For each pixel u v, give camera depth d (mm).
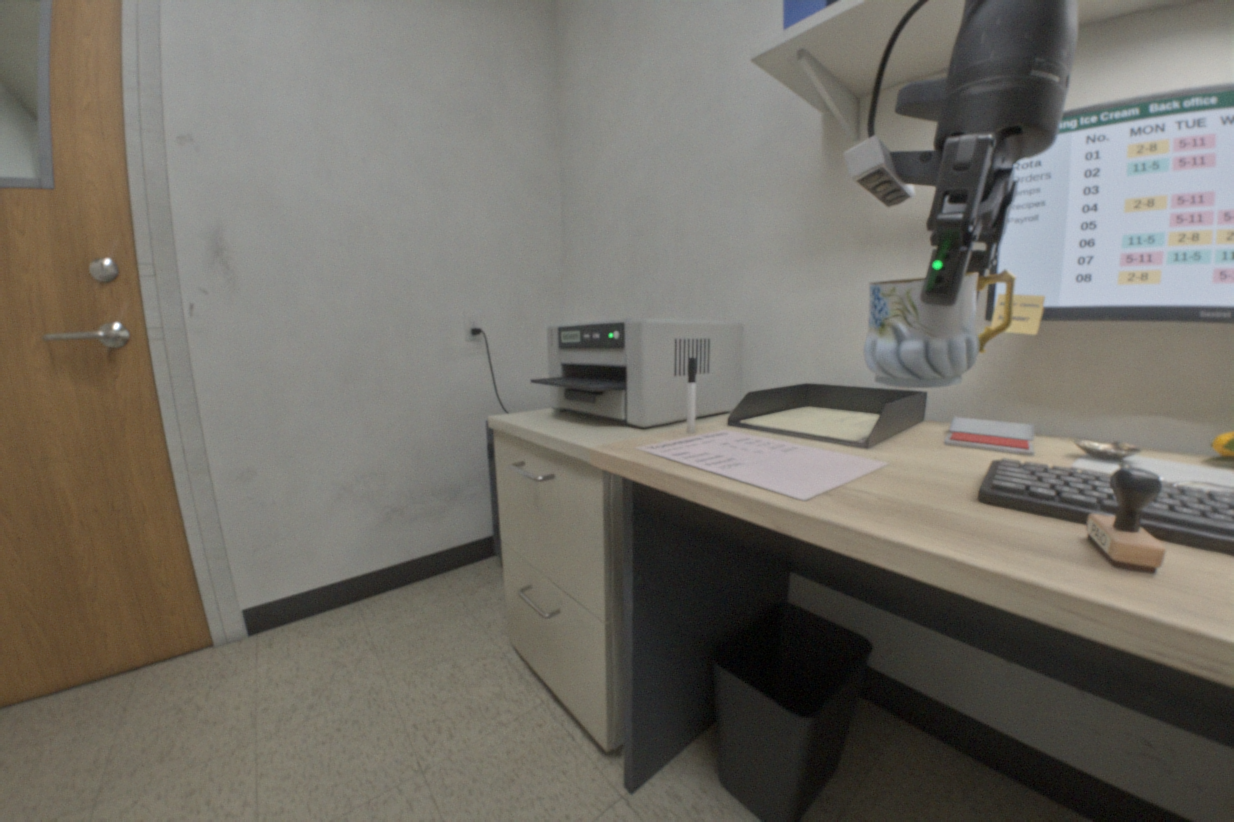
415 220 1428
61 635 994
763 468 535
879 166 297
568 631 922
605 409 944
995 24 237
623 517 717
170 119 1002
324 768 859
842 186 917
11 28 1536
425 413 1542
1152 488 268
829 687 874
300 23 1137
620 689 857
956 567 305
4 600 914
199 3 986
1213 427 536
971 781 787
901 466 534
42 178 867
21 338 891
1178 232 481
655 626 779
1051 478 408
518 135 1610
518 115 1598
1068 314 590
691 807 784
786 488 462
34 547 947
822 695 887
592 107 1532
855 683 764
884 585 903
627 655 758
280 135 1159
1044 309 612
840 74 775
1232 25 422
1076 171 555
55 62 836
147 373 1058
